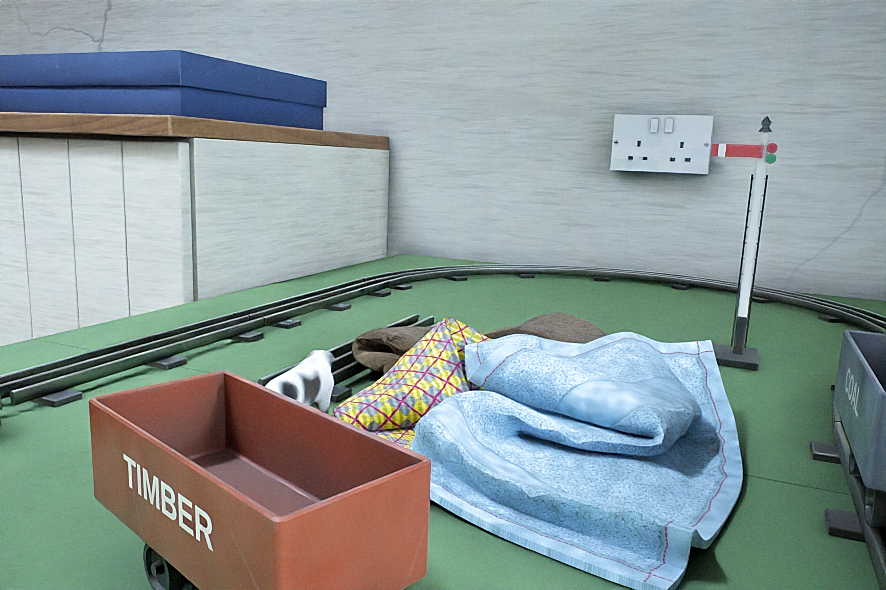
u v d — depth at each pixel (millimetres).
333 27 1317
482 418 396
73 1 1556
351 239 1219
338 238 1180
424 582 293
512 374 424
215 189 895
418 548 232
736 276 1112
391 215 1333
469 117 1242
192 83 913
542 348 476
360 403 437
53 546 308
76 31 1566
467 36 1220
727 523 352
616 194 1164
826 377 614
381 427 430
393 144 1308
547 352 452
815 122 1035
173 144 839
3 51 1665
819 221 1054
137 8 1490
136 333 667
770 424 493
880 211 1021
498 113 1220
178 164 842
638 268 1169
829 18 1008
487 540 327
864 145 1016
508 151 1224
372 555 216
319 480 273
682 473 384
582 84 1157
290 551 192
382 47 1285
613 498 356
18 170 951
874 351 398
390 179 1322
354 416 426
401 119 1293
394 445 241
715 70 1076
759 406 530
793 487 395
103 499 273
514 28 1186
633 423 387
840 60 1011
